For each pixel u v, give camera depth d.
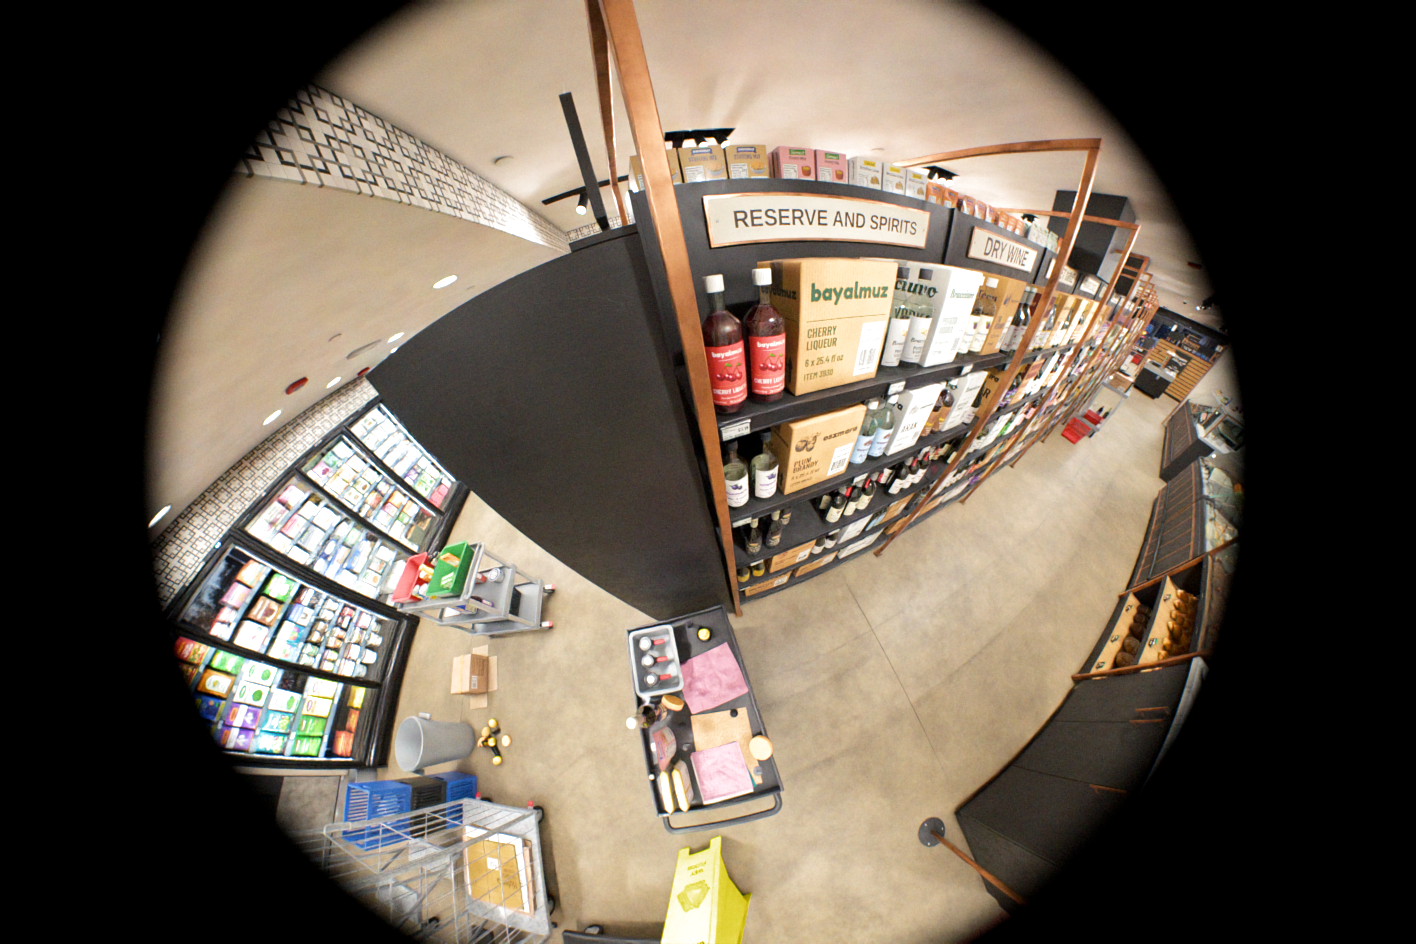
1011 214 1.115
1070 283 0.654
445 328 0.229
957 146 0.493
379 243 0.354
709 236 0.508
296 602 0.743
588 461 0.455
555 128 0.471
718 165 0.445
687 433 0.469
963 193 1.082
